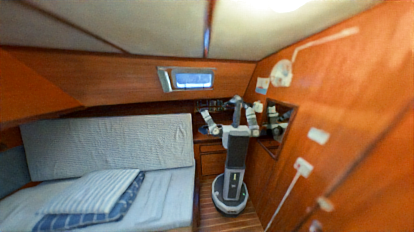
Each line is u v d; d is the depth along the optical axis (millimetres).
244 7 359
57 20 393
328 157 515
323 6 364
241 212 1242
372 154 318
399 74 320
